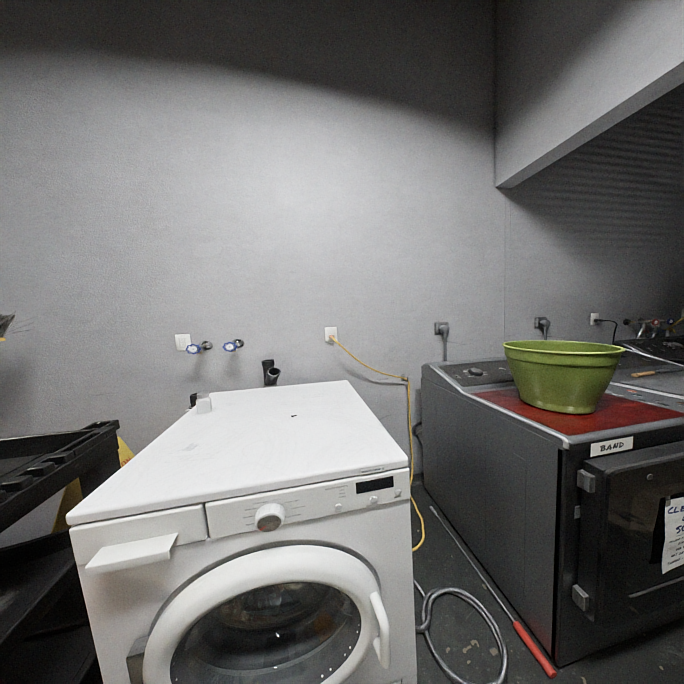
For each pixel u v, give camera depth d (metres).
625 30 0.807
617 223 1.571
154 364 1.112
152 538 0.421
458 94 1.275
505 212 1.399
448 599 0.812
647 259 1.654
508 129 1.255
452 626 0.742
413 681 0.583
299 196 1.166
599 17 0.868
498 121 1.309
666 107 1.559
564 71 0.988
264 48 1.076
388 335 1.329
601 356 0.618
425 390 1.211
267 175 1.129
